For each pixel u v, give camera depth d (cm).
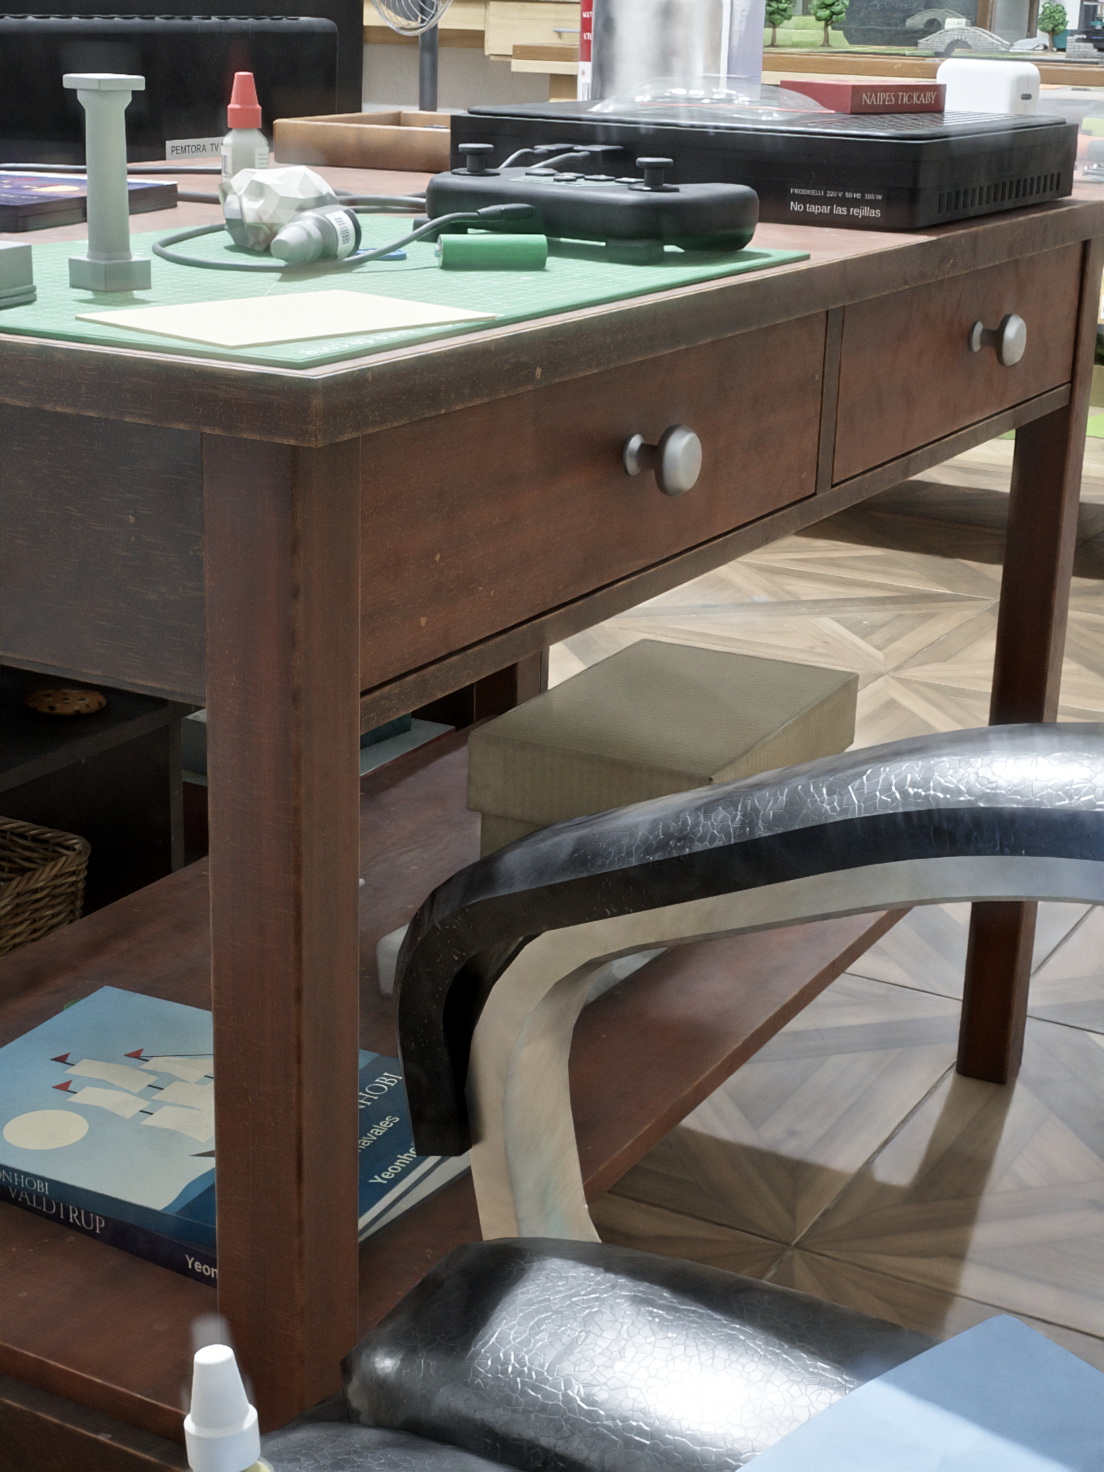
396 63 652.6
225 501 86.1
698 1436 65.0
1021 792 65.5
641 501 111.2
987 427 157.0
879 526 393.2
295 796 88.3
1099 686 304.7
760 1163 177.7
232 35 189.6
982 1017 190.8
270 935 90.7
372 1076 131.0
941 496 418.4
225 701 88.7
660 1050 142.1
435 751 196.2
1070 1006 207.2
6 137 168.6
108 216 91.4
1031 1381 65.9
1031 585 178.9
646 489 111.4
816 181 128.6
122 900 162.6
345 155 159.8
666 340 98.1
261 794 89.0
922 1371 66.4
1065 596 180.9
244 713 88.4
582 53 184.4
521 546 101.2
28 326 81.9
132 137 181.0
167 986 149.0
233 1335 97.6
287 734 87.6
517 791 165.7
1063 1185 175.7
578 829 77.2
